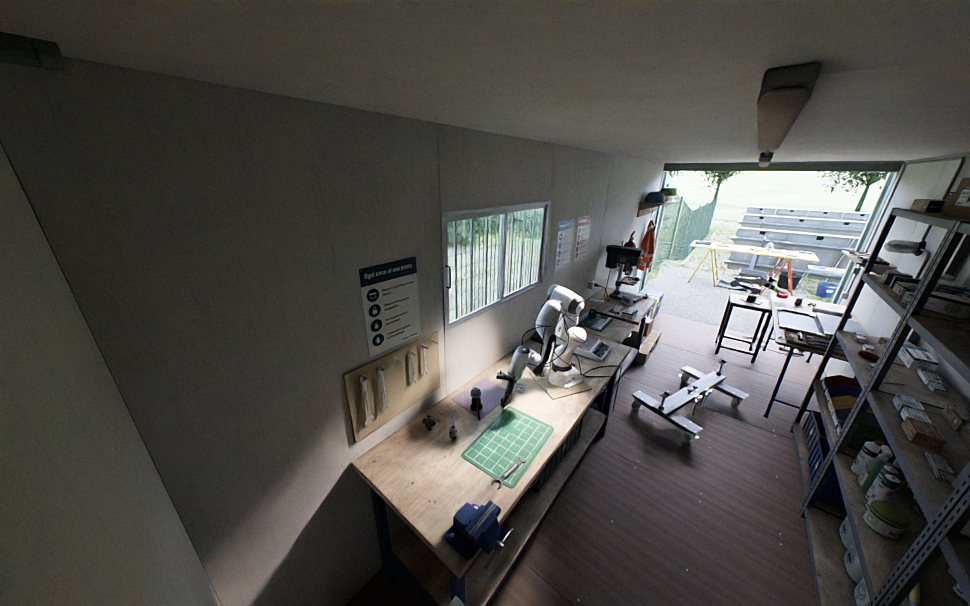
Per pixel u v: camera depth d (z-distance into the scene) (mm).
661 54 595
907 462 1349
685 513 2187
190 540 1047
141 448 801
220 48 599
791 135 1639
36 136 654
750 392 3441
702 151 2672
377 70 712
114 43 583
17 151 641
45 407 287
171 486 975
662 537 2039
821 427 2717
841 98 891
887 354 1730
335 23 492
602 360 2347
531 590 1768
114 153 737
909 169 3259
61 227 705
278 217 1026
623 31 504
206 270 917
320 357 1252
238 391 1056
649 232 4739
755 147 2274
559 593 1760
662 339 4545
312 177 1076
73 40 572
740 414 3117
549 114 1185
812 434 2586
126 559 334
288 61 663
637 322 2763
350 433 1454
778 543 2015
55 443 276
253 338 1053
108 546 298
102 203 741
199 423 992
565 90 852
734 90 827
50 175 678
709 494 2321
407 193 1385
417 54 613
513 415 1790
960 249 2093
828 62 622
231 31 525
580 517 2151
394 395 1589
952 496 1084
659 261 8825
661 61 630
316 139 1058
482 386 2034
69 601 196
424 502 1310
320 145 1071
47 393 307
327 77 770
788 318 3341
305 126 1024
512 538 1791
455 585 1237
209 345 964
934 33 494
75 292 741
